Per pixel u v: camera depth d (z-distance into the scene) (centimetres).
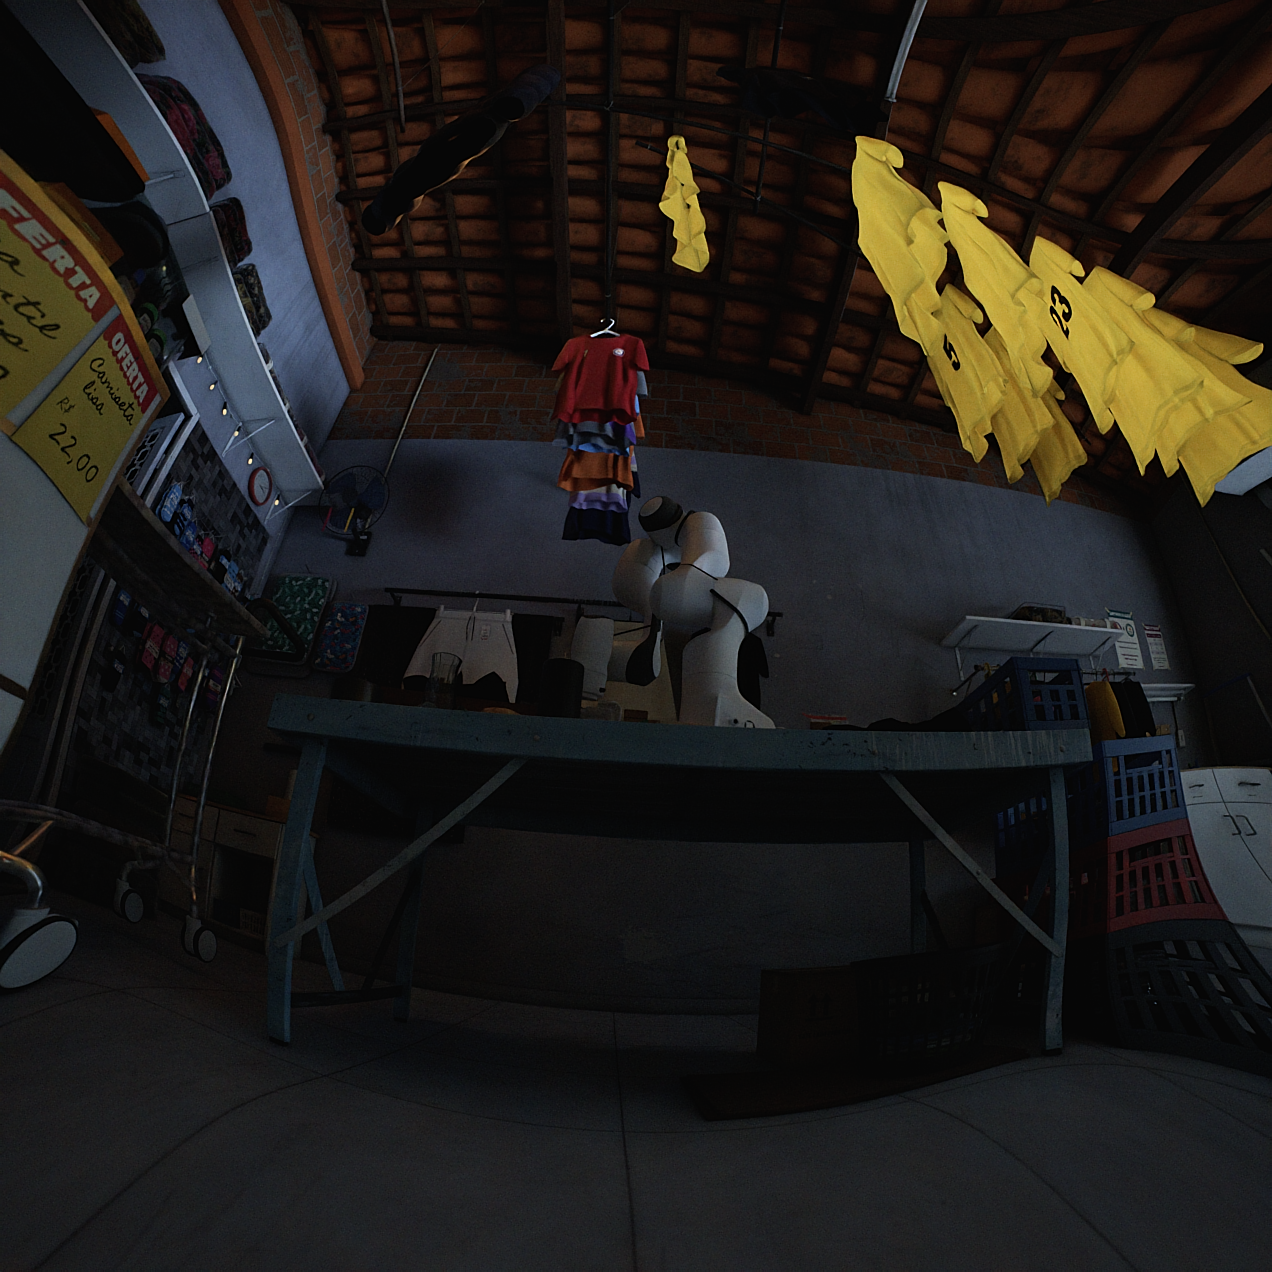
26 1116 40.8
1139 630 311.0
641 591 148.7
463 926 236.6
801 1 174.3
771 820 161.6
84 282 56.3
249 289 215.1
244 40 180.3
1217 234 205.0
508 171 291.3
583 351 227.1
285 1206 32.0
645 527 154.1
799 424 380.1
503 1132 59.9
